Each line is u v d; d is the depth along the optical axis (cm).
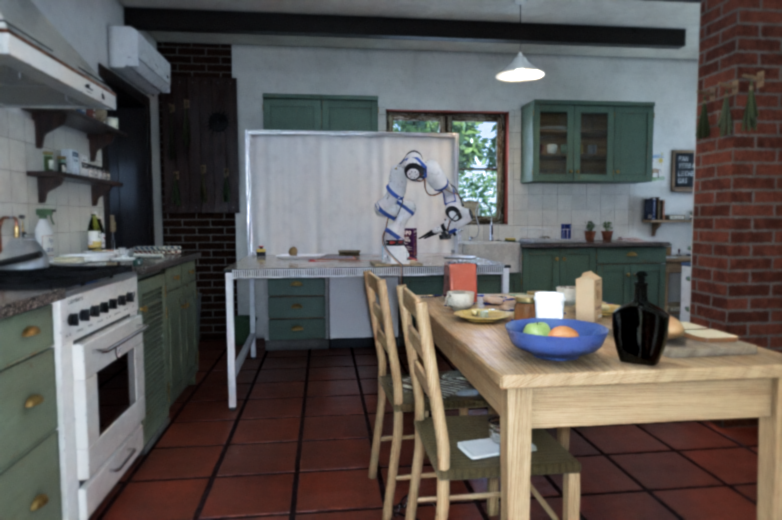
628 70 564.2
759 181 296.7
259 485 240.5
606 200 569.9
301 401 351.3
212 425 310.9
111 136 357.6
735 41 290.9
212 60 515.8
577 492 156.9
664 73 569.0
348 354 473.1
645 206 574.0
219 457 269.8
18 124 273.7
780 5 291.3
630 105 530.8
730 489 235.3
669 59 568.6
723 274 301.8
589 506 221.8
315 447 280.3
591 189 567.2
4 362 154.5
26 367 165.8
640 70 565.7
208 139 518.4
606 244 506.5
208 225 525.4
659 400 139.3
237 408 338.7
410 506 191.2
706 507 220.7
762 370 137.4
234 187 524.1
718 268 305.5
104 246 355.6
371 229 469.4
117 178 474.0
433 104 543.0
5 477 154.3
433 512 217.8
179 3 418.7
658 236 580.4
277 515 216.7
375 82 534.9
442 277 494.5
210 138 518.5
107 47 391.9
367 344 497.6
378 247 472.1
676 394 139.8
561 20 457.8
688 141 577.2
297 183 458.1
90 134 356.0
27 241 240.0
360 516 215.0
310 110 497.9
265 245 458.8
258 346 504.3
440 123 554.5
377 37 454.7
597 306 196.0
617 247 512.2
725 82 298.5
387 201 346.5
